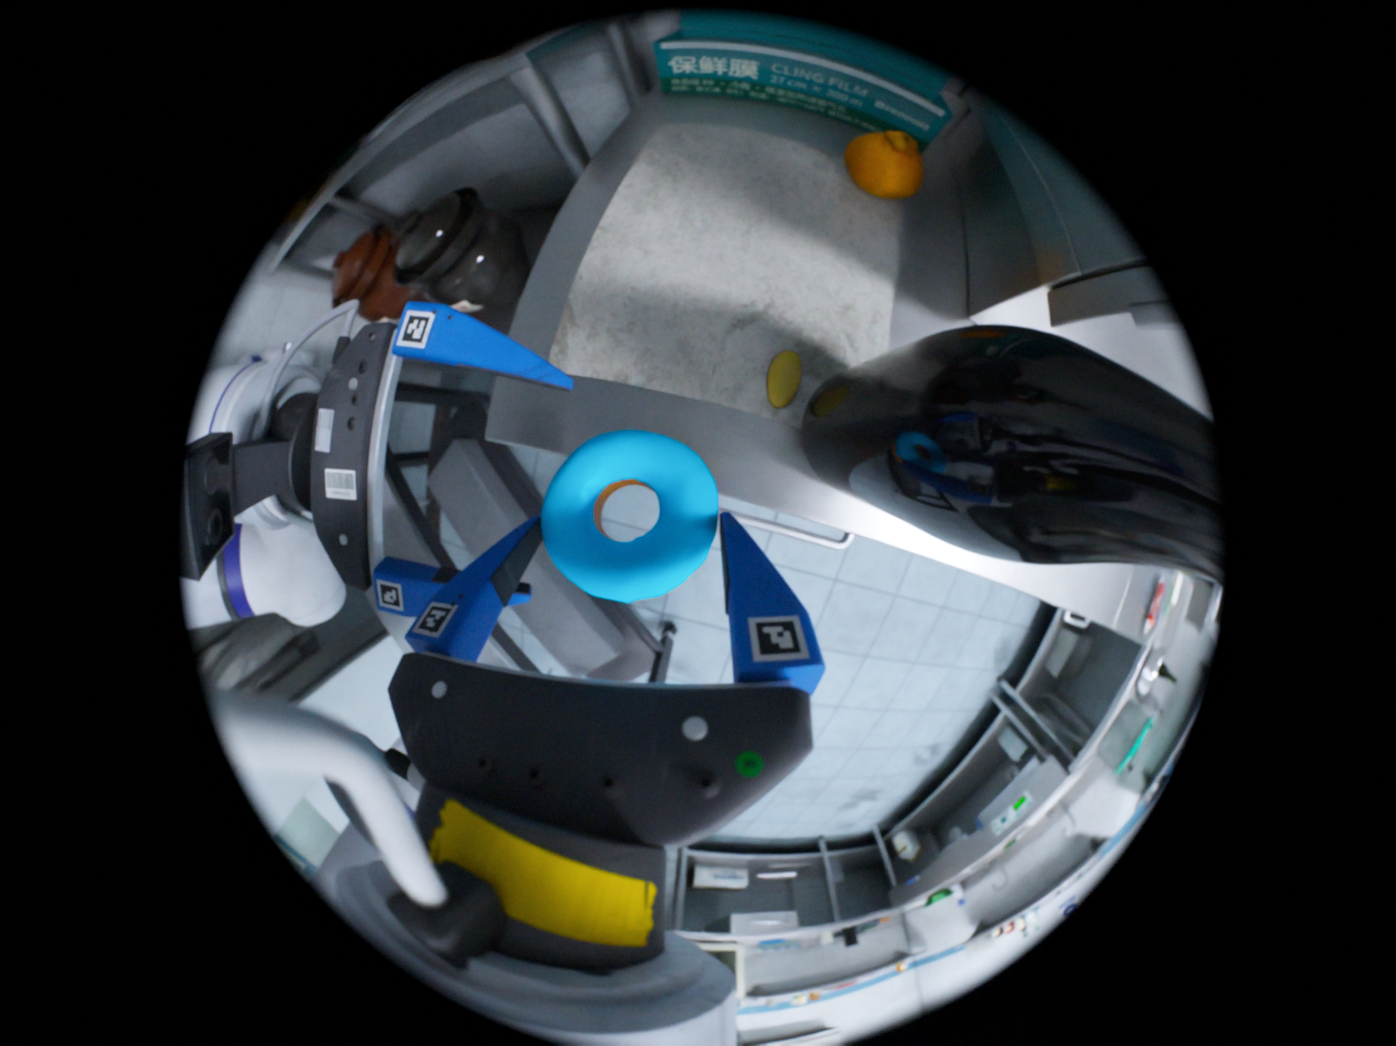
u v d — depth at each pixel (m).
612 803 0.051
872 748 1.368
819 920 1.165
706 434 0.209
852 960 0.656
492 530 0.789
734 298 0.182
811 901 1.377
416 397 0.571
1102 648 0.776
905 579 1.118
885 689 1.257
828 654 1.209
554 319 0.189
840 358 0.189
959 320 0.172
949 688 1.263
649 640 0.978
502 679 0.074
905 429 0.084
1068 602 0.231
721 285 0.179
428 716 0.059
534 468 1.063
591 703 0.071
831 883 1.202
